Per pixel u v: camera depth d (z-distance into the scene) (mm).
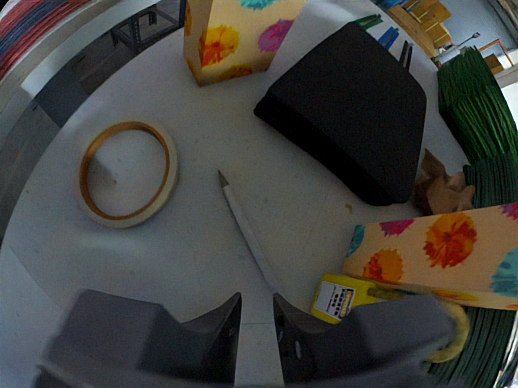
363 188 203
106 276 121
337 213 207
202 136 165
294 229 187
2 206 378
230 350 82
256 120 186
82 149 113
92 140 118
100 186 127
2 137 76
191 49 139
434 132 330
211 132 168
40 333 75
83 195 112
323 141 179
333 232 203
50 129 561
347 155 175
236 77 183
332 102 177
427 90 361
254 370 155
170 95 156
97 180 126
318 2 268
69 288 103
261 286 169
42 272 92
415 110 242
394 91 227
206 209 160
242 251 167
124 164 137
